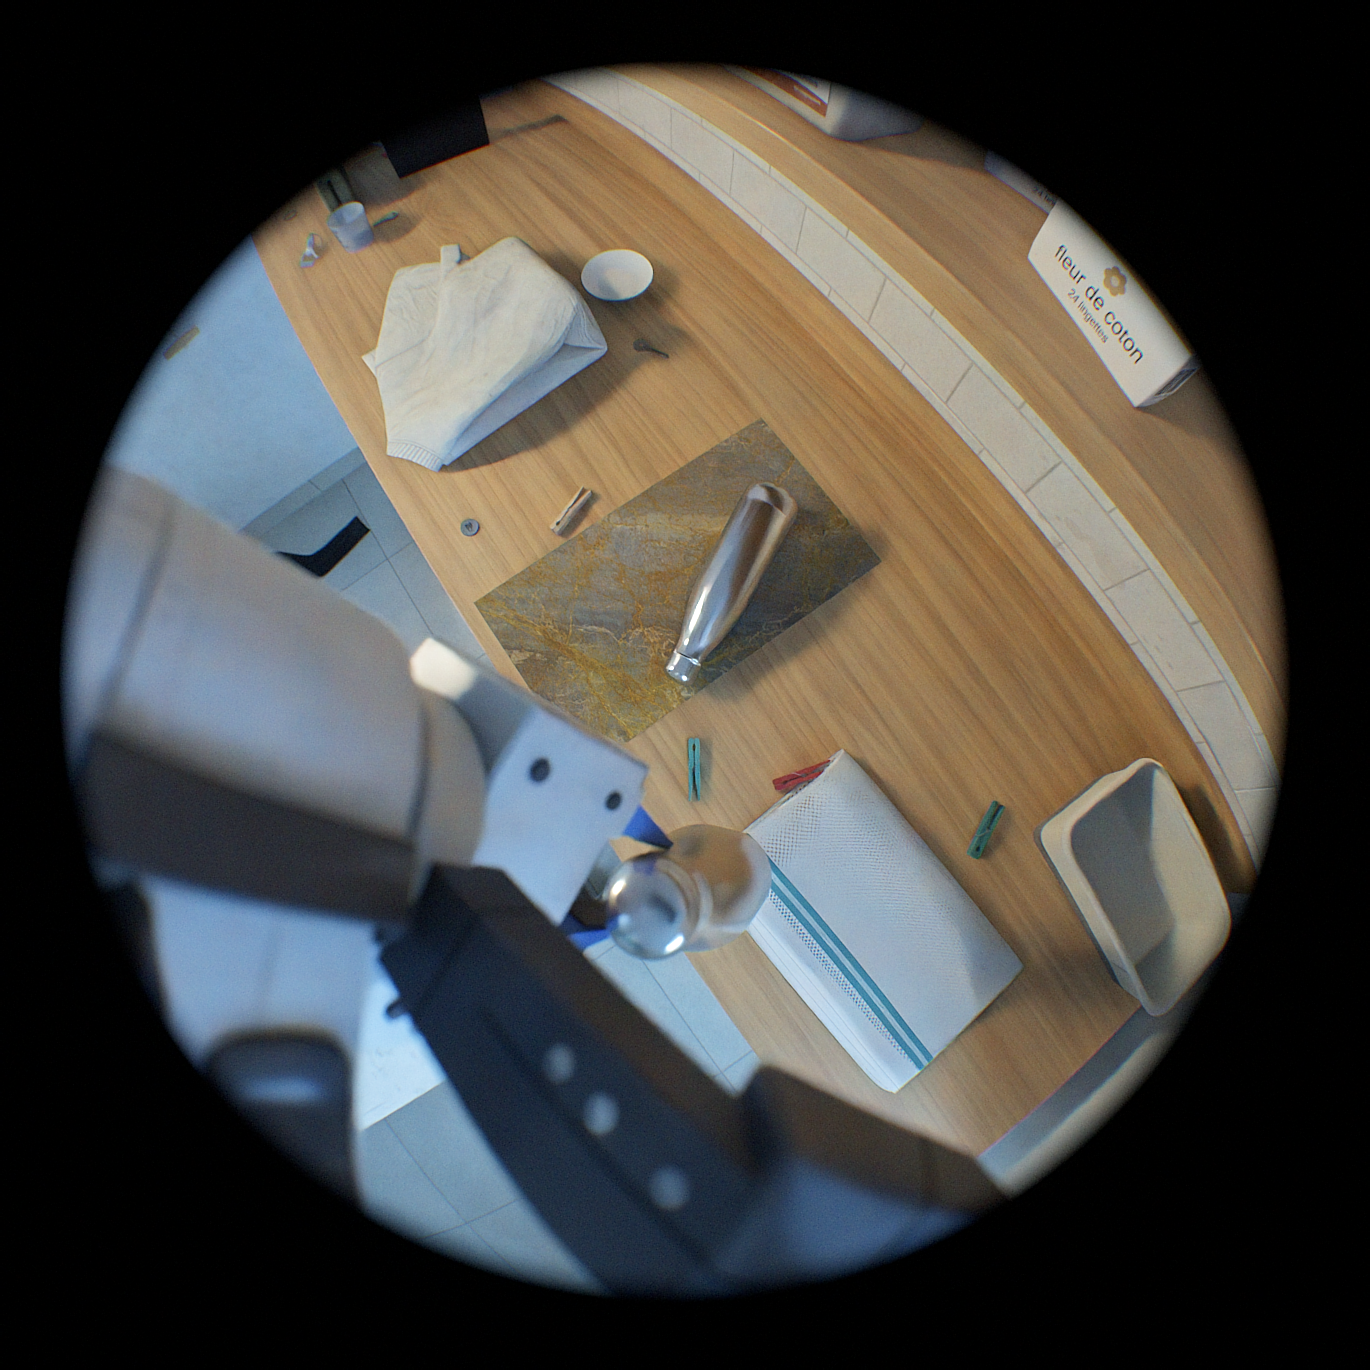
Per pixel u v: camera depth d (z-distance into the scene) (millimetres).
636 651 651
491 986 80
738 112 317
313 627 78
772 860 600
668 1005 1400
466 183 810
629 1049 70
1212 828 584
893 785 623
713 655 650
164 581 57
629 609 661
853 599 665
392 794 81
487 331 680
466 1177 1303
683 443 705
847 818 607
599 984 85
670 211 788
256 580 72
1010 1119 548
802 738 634
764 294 754
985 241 291
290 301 765
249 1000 57
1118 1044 634
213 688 59
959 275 284
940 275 289
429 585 1619
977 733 634
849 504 689
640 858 206
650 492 690
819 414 714
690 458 701
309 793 69
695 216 770
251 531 1609
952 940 566
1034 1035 567
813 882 603
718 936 252
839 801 615
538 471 698
